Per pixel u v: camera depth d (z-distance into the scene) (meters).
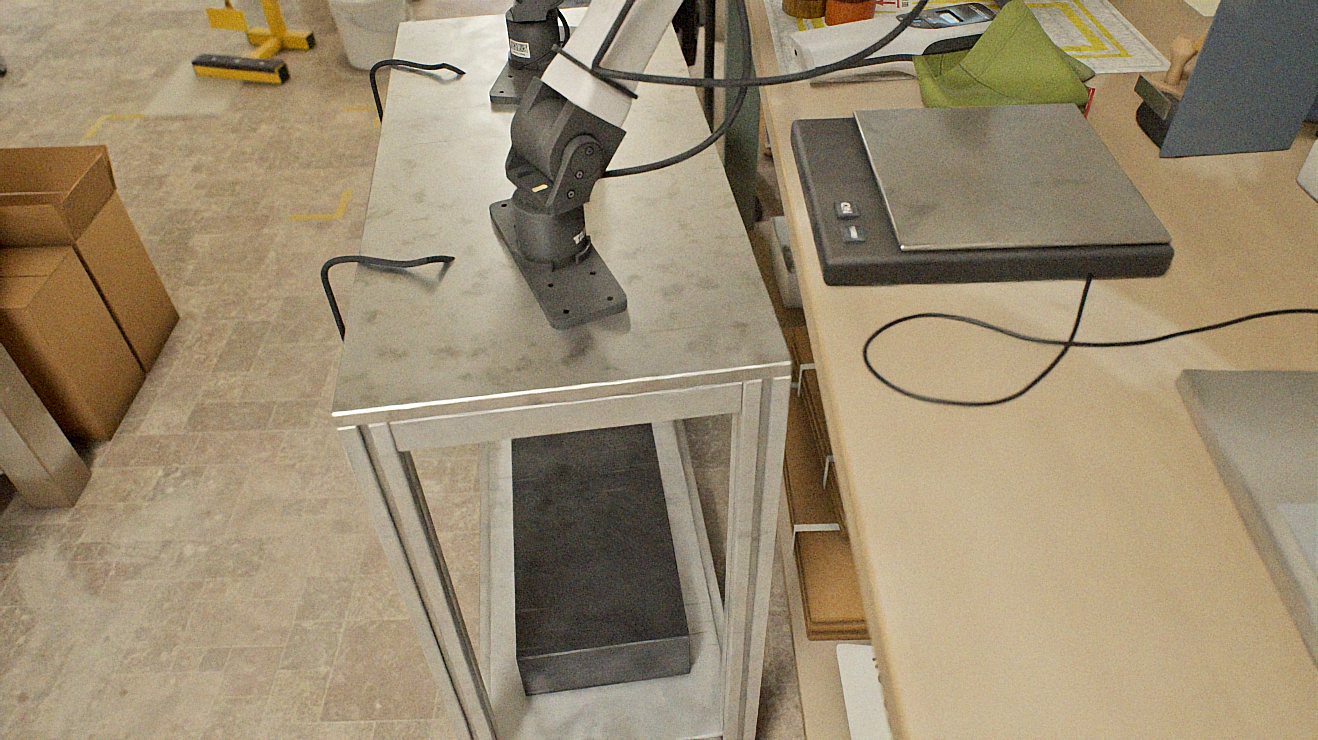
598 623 1.231
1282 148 0.824
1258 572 0.511
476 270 0.842
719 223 0.884
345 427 0.725
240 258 2.296
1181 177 0.802
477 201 0.926
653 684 1.273
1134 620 0.492
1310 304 0.674
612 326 0.778
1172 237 0.739
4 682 1.471
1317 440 0.557
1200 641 0.482
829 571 1.321
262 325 2.102
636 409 0.755
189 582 1.598
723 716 1.196
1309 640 0.472
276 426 1.867
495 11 3.375
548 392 0.726
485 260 0.852
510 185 0.945
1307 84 0.781
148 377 1.986
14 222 1.718
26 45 3.285
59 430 1.693
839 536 1.364
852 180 0.760
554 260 0.818
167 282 2.233
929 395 0.619
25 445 1.610
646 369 0.738
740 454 0.809
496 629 1.343
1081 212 0.703
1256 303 0.677
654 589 1.267
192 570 1.617
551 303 0.787
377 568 1.607
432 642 0.946
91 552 1.652
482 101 1.082
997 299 0.689
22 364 1.706
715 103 2.807
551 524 1.354
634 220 0.892
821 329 0.671
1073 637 0.485
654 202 0.914
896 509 0.550
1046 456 0.577
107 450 1.833
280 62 2.985
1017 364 0.638
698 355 0.748
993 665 0.475
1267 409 0.577
